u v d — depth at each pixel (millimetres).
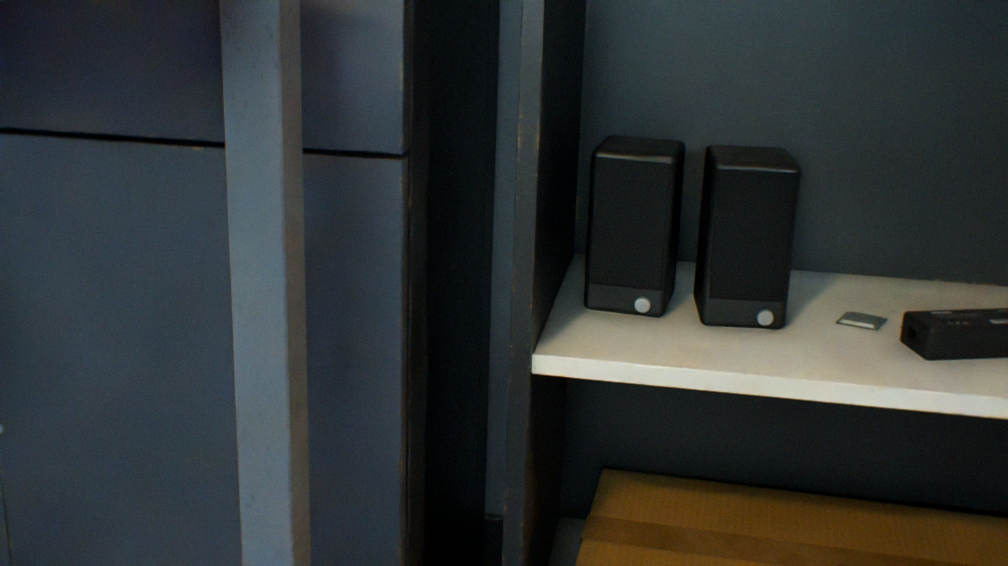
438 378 1081
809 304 1149
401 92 878
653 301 1092
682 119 1227
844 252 1238
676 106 1224
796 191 1036
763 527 1229
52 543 1057
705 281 1068
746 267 1057
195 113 912
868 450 1297
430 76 951
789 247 1051
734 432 1319
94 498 1035
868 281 1223
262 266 760
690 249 1266
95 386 1001
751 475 1330
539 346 1024
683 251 1268
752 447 1320
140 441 1009
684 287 1188
